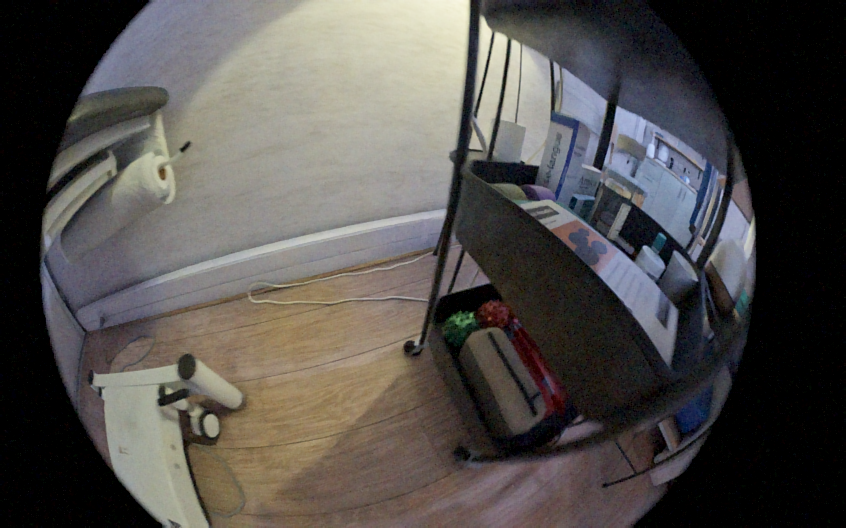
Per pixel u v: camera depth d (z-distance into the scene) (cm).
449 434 39.9
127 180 18.8
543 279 15.1
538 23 9.1
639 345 6.7
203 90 29.8
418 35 42.4
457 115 64.6
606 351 9.3
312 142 53.9
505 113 69.7
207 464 22.6
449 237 31.0
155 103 15.6
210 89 30.8
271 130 46.7
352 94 49.4
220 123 38.3
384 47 42.7
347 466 33.0
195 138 36.6
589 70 14.2
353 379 50.5
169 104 25.7
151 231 41.4
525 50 51.9
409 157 68.8
